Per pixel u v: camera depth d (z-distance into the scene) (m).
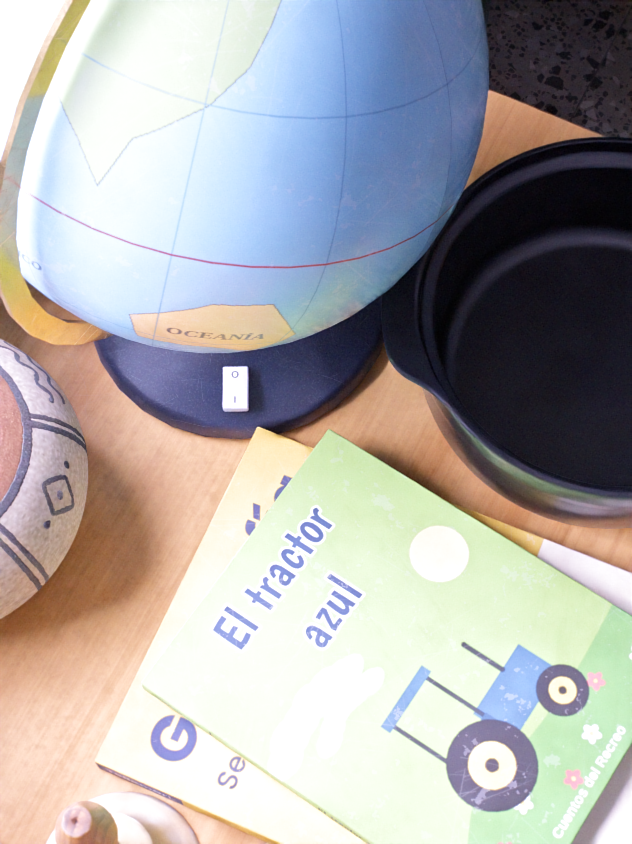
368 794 0.774
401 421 0.885
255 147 0.609
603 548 0.853
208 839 0.793
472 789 0.774
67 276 0.664
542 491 0.793
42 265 0.669
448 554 0.824
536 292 0.906
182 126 0.603
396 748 0.783
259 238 0.630
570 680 0.796
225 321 0.670
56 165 0.623
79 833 0.638
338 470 0.844
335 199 0.630
